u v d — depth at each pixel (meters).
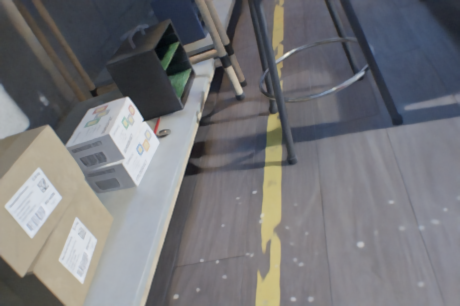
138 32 1.315
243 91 1.559
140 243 0.818
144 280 0.746
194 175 1.283
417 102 1.145
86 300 0.750
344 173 1.036
